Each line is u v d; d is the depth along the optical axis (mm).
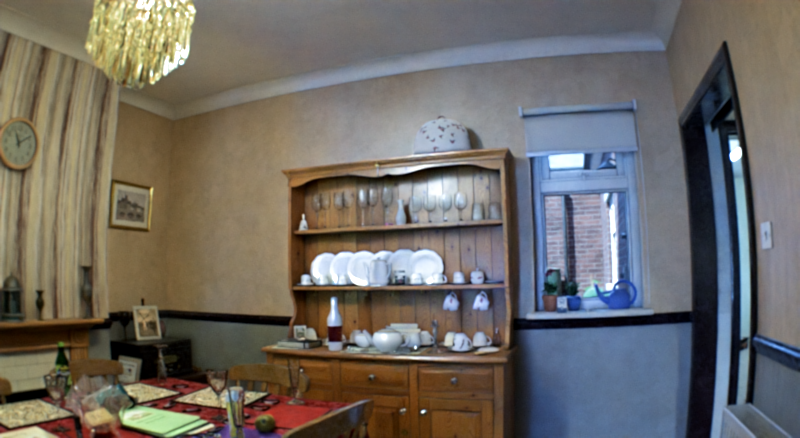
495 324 2746
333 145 3180
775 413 1179
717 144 2459
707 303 2317
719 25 1548
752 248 1449
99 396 1481
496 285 2606
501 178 2627
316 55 2942
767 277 1337
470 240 2827
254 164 3363
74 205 2369
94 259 2504
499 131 2858
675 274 2493
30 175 2060
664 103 2570
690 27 1962
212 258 3419
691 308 2394
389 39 2775
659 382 2467
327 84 3228
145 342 2891
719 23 1542
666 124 2561
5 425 1076
